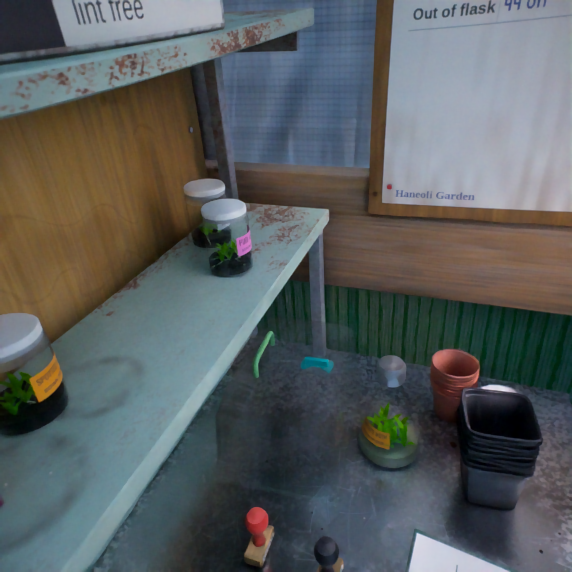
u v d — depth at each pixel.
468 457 0.713
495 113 0.767
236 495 0.798
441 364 0.900
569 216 0.806
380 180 0.875
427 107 0.792
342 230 0.960
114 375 0.552
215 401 0.977
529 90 0.740
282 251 0.785
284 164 0.975
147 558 0.728
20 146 0.595
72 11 0.371
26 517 0.415
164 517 0.777
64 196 0.660
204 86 0.963
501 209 0.833
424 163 0.835
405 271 0.958
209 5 0.507
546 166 0.780
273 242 0.816
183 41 0.462
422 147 0.824
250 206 0.960
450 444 0.858
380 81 0.798
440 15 0.731
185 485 0.821
